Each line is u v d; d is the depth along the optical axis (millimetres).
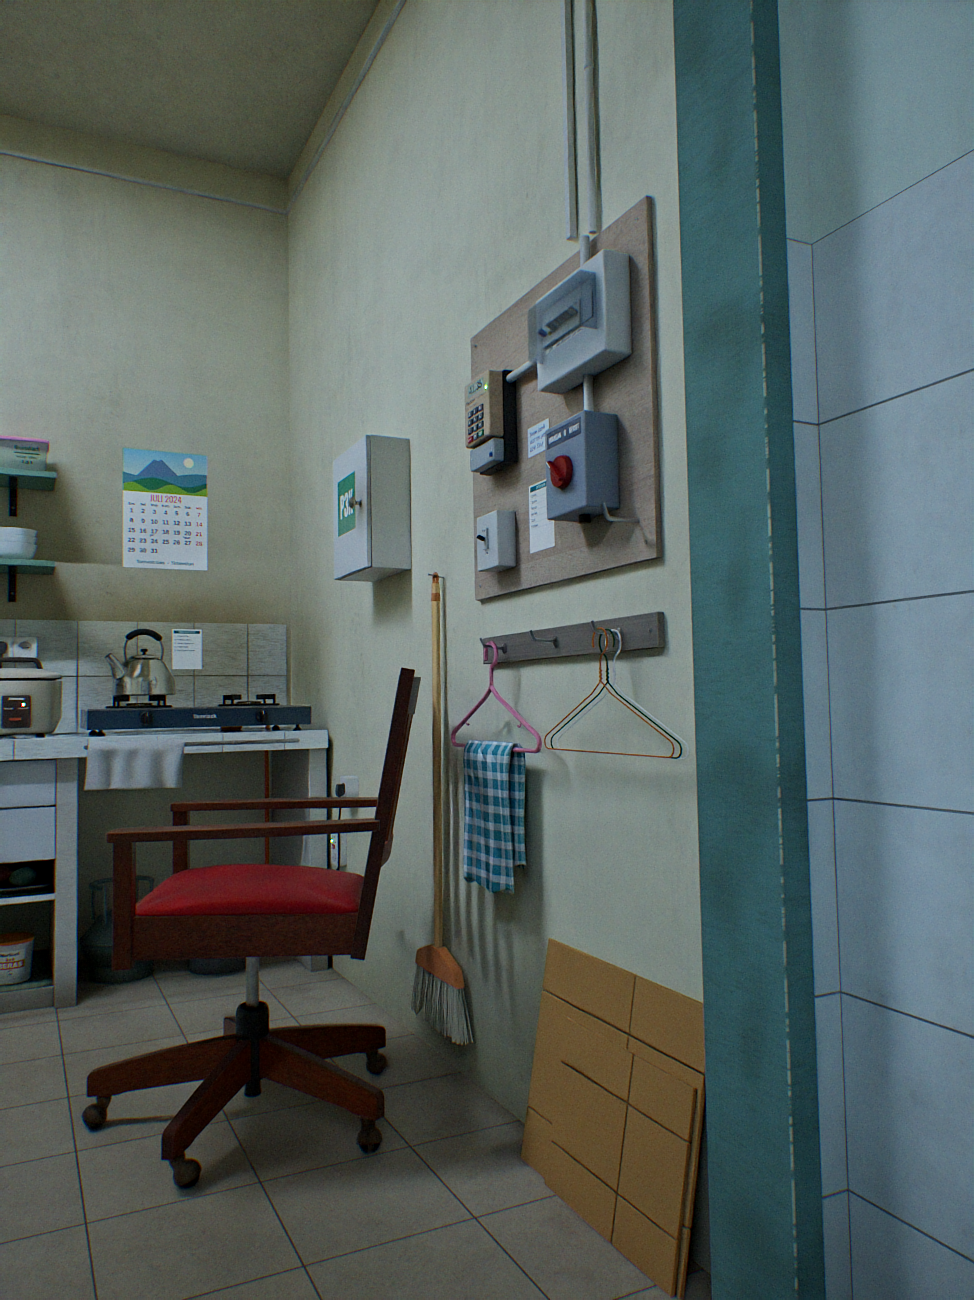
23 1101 2165
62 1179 1803
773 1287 1209
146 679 3085
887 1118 1176
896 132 1177
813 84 1301
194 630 3576
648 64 1644
